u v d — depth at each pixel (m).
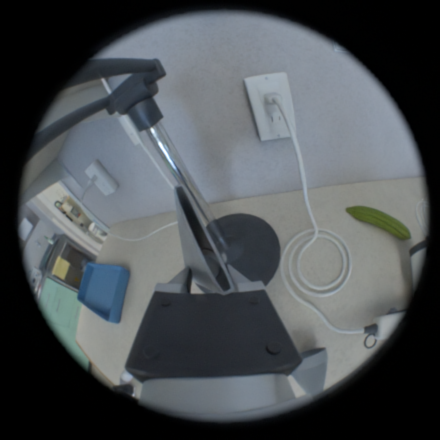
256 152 0.290
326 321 0.152
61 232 0.978
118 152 0.298
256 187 0.366
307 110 0.198
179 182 0.157
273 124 0.211
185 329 0.050
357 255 0.200
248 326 0.053
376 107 0.132
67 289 0.829
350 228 0.237
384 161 0.216
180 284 0.092
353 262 0.197
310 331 0.161
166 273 0.326
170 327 0.050
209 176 0.353
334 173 0.293
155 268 0.345
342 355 0.107
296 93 0.177
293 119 0.198
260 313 0.061
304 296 0.204
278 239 0.279
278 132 0.223
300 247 0.262
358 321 0.130
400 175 0.220
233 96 0.202
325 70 0.124
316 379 0.074
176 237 0.389
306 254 0.249
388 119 0.134
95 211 0.529
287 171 0.317
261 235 0.290
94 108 0.067
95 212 0.536
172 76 0.170
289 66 0.140
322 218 0.279
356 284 0.171
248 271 0.251
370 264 0.176
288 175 0.325
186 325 0.053
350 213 0.247
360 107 0.151
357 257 0.198
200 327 0.052
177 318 0.056
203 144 0.286
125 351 0.204
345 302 0.163
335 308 0.166
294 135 0.135
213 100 0.211
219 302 0.070
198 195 0.176
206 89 0.194
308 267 0.232
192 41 0.117
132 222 0.522
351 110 0.165
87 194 0.436
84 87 0.108
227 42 0.120
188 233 0.095
